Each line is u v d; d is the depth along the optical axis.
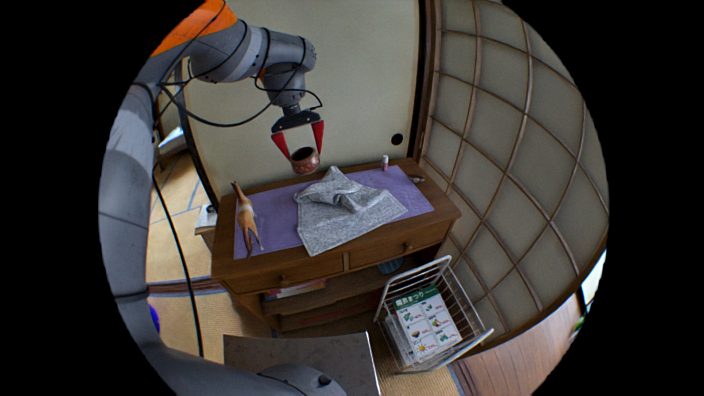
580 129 0.162
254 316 1.128
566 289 0.260
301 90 0.431
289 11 0.388
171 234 1.554
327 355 0.390
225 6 0.084
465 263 0.827
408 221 0.679
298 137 0.763
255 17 0.356
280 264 0.562
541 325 0.861
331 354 0.392
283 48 0.296
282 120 0.504
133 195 0.061
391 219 0.681
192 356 0.076
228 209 0.716
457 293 0.896
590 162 0.156
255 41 0.225
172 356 0.053
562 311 0.826
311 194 0.715
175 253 1.398
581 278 0.192
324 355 0.389
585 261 0.197
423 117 0.845
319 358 0.383
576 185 0.246
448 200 0.754
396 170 0.884
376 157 0.950
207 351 0.852
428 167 0.969
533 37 0.129
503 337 0.532
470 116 0.597
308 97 0.665
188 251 1.437
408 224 0.670
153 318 0.759
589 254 0.180
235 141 0.673
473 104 0.564
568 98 0.158
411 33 0.558
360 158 0.927
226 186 0.783
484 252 0.698
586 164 0.180
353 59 0.606
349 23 0.491
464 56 0.496
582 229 0.228
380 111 0.792
